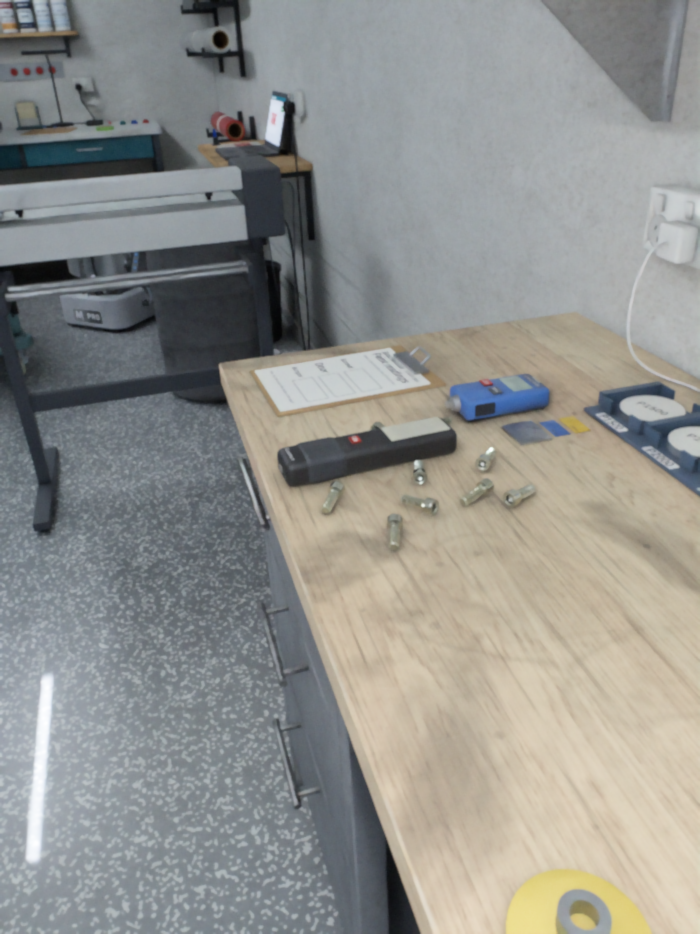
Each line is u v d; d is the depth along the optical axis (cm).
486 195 155.8
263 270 244.6
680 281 104.2
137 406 319.4
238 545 227.7
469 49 152.1
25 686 180.9
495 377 104.3
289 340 381.6
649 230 103.1
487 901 41.6
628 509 74.5
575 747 50.2
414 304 208.8
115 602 206.8
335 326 302.0
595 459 83.4
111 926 130.7
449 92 164.3
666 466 80.4
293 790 112.8
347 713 55.1
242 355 310.1
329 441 83.2
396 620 61.9
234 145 353.8
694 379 100.8
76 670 184.8
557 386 100.8
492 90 145.9
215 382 258.4
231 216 223.6
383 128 208.5
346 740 80.3
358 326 268.7
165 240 221.5
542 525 72.8
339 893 112.2
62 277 507.3
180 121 514.0
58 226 211.9
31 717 172.4
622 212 113.9
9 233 209.3
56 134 438.1
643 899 41.4
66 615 203.0
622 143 111.1
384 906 95.9
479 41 147.5
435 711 53.4
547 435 88.2
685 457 79.5
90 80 485.8
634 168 109.5
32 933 130.3
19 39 468.7
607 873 42.7
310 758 118.8
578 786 47.7
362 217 241.5
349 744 80.4
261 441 90.7
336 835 103.8
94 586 213.4
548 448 86.0
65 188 207.6
